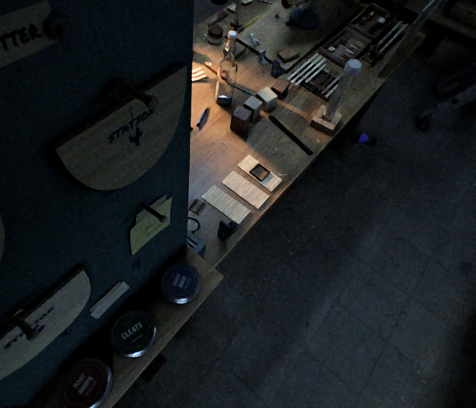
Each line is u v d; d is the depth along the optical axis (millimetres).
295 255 1966
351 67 1141
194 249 970
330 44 1642
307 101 1437
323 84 1460
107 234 382
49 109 220
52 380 535
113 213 364
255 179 1203
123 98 255
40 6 180
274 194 1187
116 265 455
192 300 611
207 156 1228
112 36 224
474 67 2563
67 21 190
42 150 236
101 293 475
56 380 535
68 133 245
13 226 260
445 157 2507
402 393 1693
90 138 250
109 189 310
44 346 411
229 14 1651
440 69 2993
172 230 545
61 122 234
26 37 184
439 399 1709
